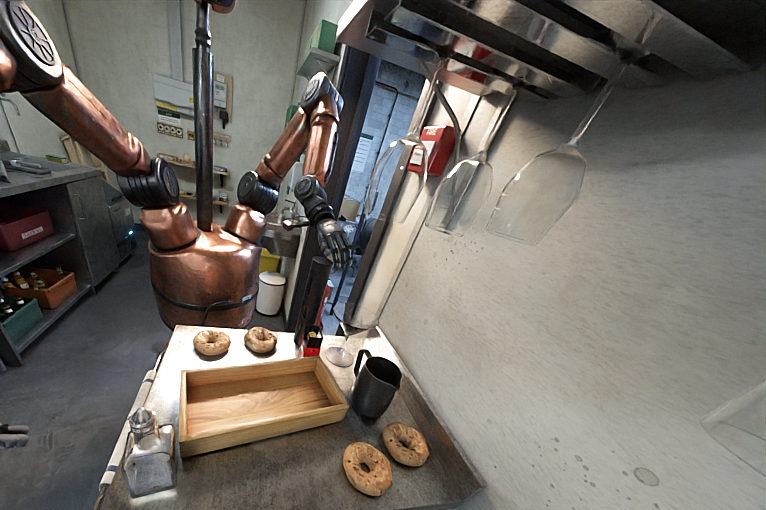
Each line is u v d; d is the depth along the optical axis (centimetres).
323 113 64.8
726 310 22.3
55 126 230.8
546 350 34.9
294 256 207.6
